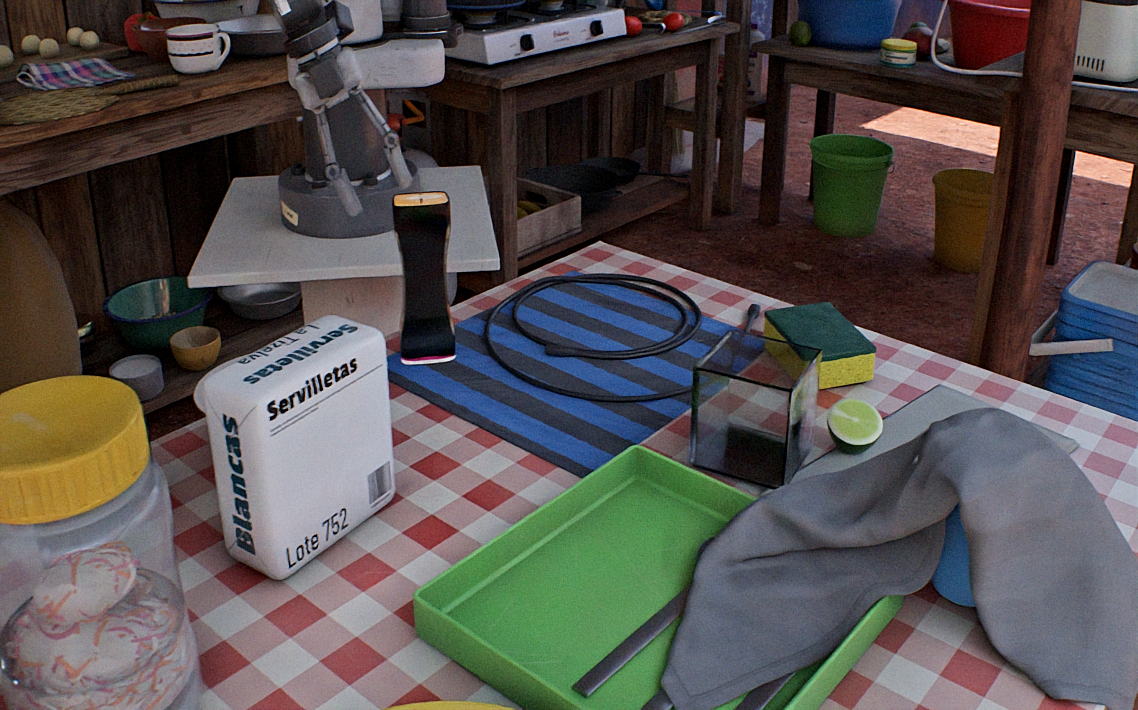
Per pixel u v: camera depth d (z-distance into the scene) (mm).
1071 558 648
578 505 767
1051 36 1719
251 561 702
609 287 1146
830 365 943
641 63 3142
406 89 2717
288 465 677
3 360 2013
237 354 2387
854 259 3430
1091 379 2080
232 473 680
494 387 946
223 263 1136
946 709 609
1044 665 627
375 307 1262
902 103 3226
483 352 1006
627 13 3521
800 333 976
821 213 3612
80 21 2423
